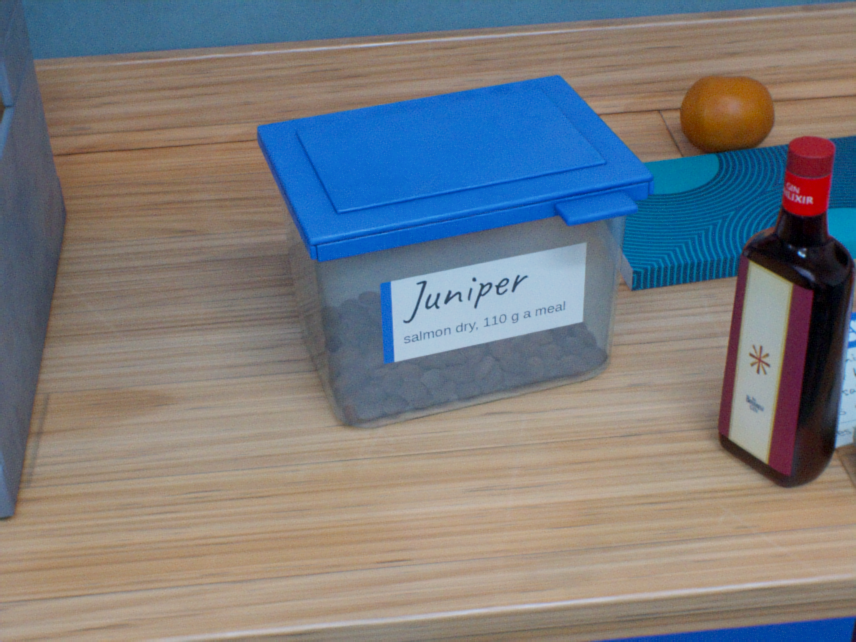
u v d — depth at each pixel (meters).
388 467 0.715
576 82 1.020
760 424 0.680
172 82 0.992
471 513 0.684
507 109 0.754
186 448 0.734
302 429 0.743
